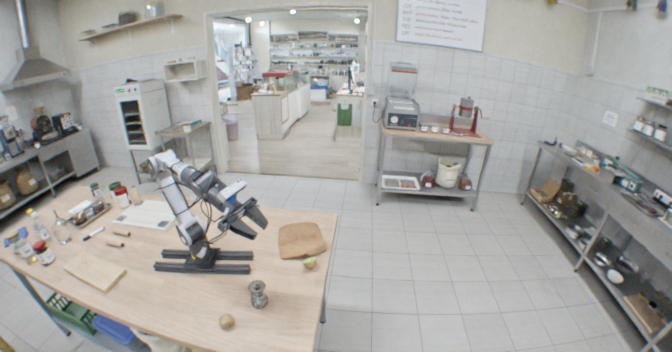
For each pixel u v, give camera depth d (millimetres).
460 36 2578
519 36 2475
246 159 4169
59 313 1047
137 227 1120
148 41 2841
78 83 3155
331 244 1125
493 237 2511
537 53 2525
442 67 2772
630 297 1353
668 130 1372
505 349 1409
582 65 2444
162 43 2853
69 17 2632
